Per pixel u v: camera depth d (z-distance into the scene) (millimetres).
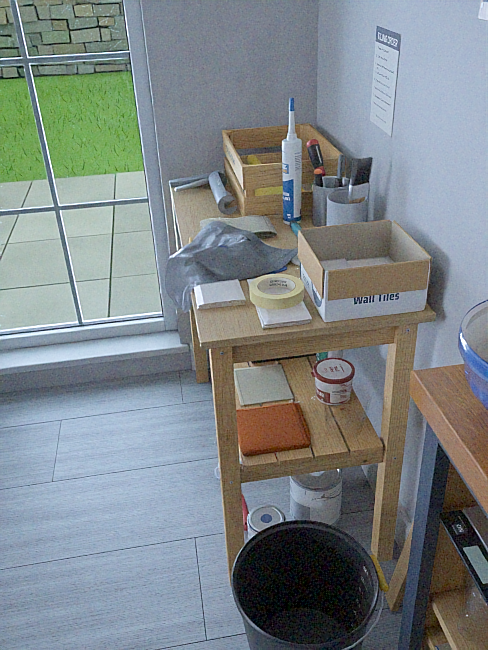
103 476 1972
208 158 2059
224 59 1916
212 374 1275
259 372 1718
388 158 1472
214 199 1878
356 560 1395
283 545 1462
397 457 1476
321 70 1933
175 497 1883
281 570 1490
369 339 1308
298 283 1301
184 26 1854
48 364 2326
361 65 1580
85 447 2092
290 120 1561
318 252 1391
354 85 1649
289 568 1494
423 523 927
